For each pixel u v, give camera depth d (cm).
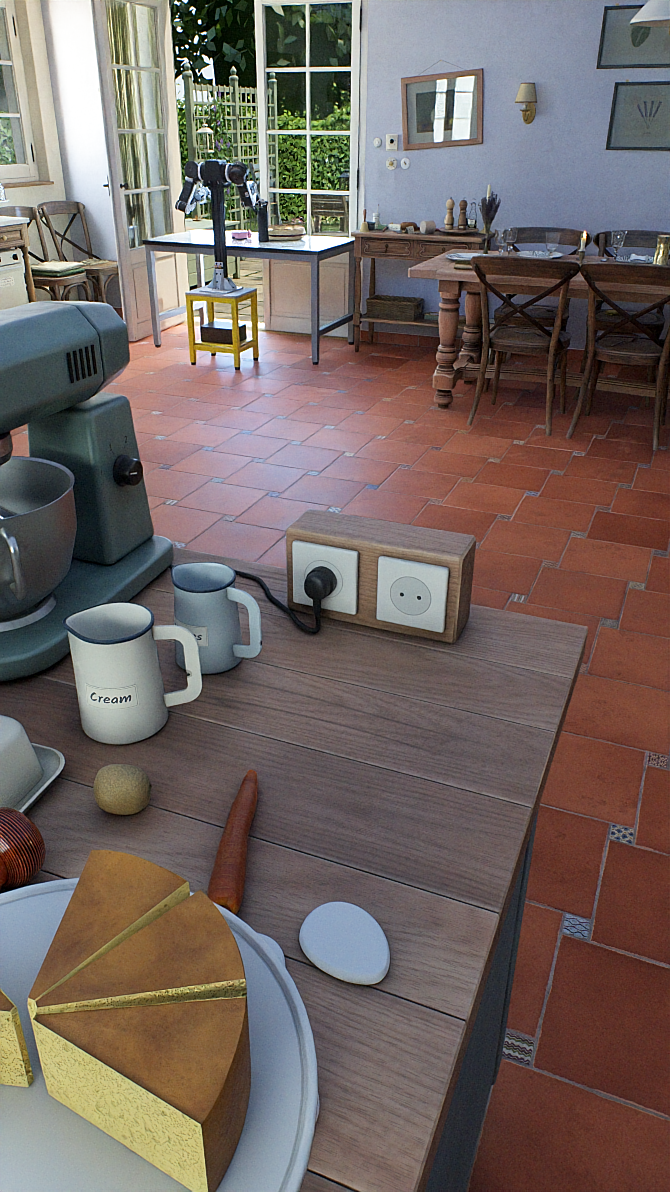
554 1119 148.0
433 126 582.8
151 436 463.5
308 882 72.2
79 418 107.1
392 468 423.0
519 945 178.8
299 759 86.0
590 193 565.4
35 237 686.3
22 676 96.8
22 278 614.2
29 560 94.7
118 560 116.1
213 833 77.0
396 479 410.1
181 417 493.4
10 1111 45.5
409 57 571.4
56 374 98.4
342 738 88.9
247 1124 44.9
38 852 69.7
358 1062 58.5
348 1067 58.2
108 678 84.4
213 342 590.6
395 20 565.4
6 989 51.7
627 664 271.3
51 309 100.9
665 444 456.1
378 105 590.8
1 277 595.7
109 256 717.3
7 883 69.4
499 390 545.9
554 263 421.0
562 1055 158.1
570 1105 150.1
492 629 108.1
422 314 633.8
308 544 105.5
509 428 478.6
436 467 424.5
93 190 697.3
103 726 86.8
